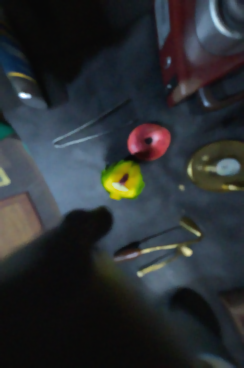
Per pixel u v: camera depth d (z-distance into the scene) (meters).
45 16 0.206
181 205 0.255
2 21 0.176
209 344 0.213
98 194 0.237
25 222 1.116
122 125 0.227
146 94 0.226
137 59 0.220
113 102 0.222
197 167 0.244
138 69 0.221
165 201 0.251
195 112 0.237
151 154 0.211
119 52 0.216
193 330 0.221
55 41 0.208
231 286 0.274
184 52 0.175
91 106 0.219
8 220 1.103
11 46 0.176
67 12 0.207
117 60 0.217
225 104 0.192
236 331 0.273
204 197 0.256
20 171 1.074
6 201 1.086
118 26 0.214
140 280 0.261
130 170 0.175
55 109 0.215
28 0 0.196
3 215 1.096
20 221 1.112
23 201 1.096
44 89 0.212
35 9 0.200
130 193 0.204
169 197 0.251
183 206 0.255
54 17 0.207
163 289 0.266
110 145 0.229
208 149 0.241
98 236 0.055
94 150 0.227
